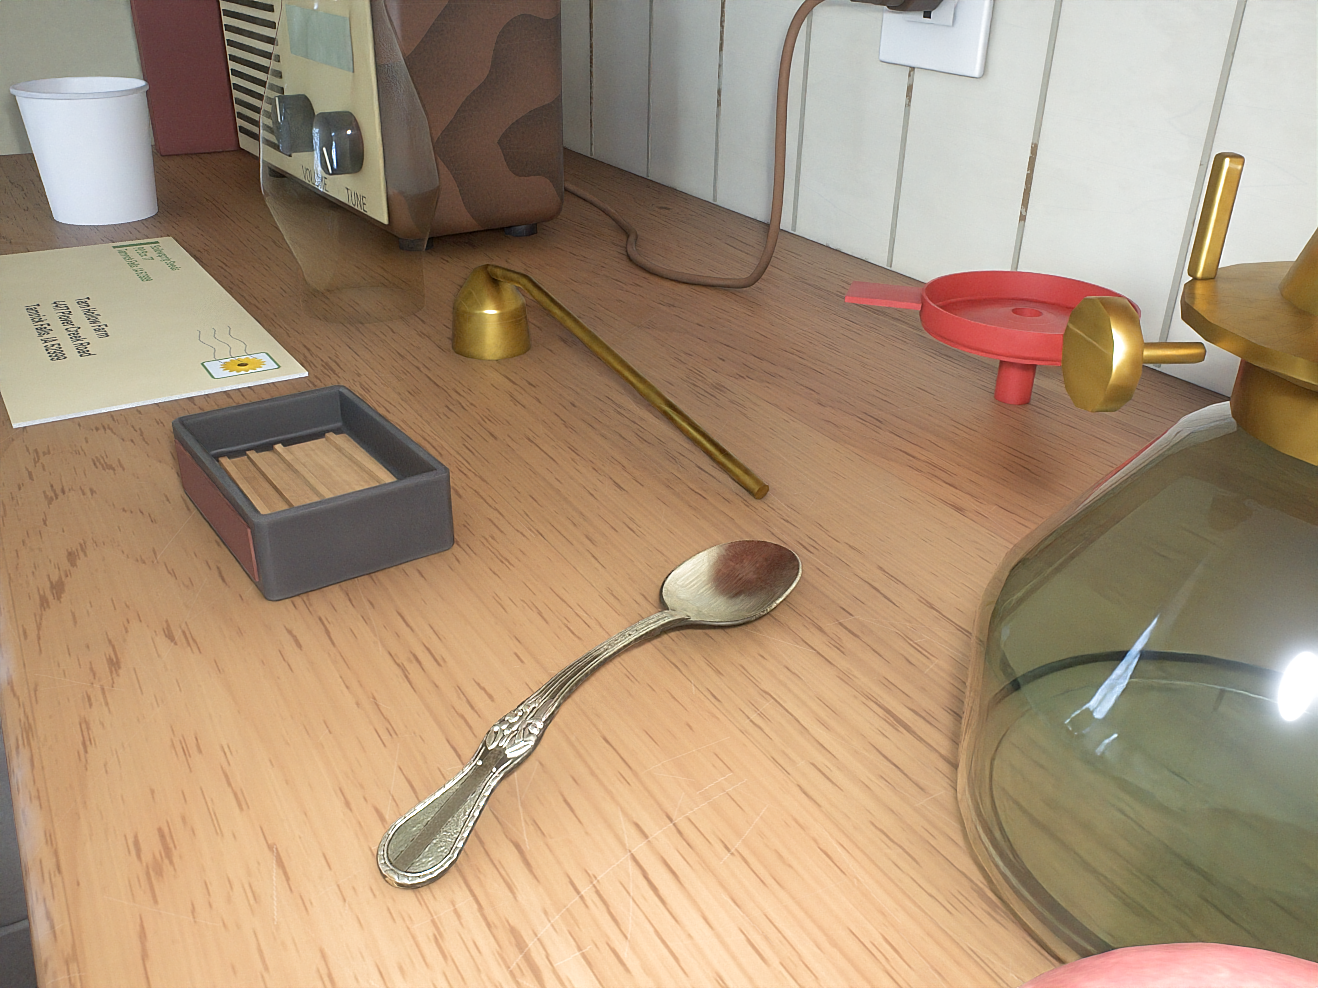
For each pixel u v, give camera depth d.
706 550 0.324
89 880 0.219
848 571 0.329
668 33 0.745
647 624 0.276
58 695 0.270
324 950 0.206
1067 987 0.121
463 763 0.252
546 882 0.221
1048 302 0.468
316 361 0.470
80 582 0.314
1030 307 0.445
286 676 0.278
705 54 0.715
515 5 0.585
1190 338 0.467
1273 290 0.185
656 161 0.792
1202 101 0.440
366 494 0.310
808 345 0.502
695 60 0.725
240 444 0.365
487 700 0.272
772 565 0.322
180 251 0.607
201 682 0.275
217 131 0.852
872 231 0.618
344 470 0.353
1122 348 0.167
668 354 0.488
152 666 0.281
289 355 0.471
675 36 0.739
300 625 0.298
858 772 0.252
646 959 0.206
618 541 0.342
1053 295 0.467
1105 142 0.481
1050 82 0.498
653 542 0.342
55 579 0.315
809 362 0.483
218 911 0.213
